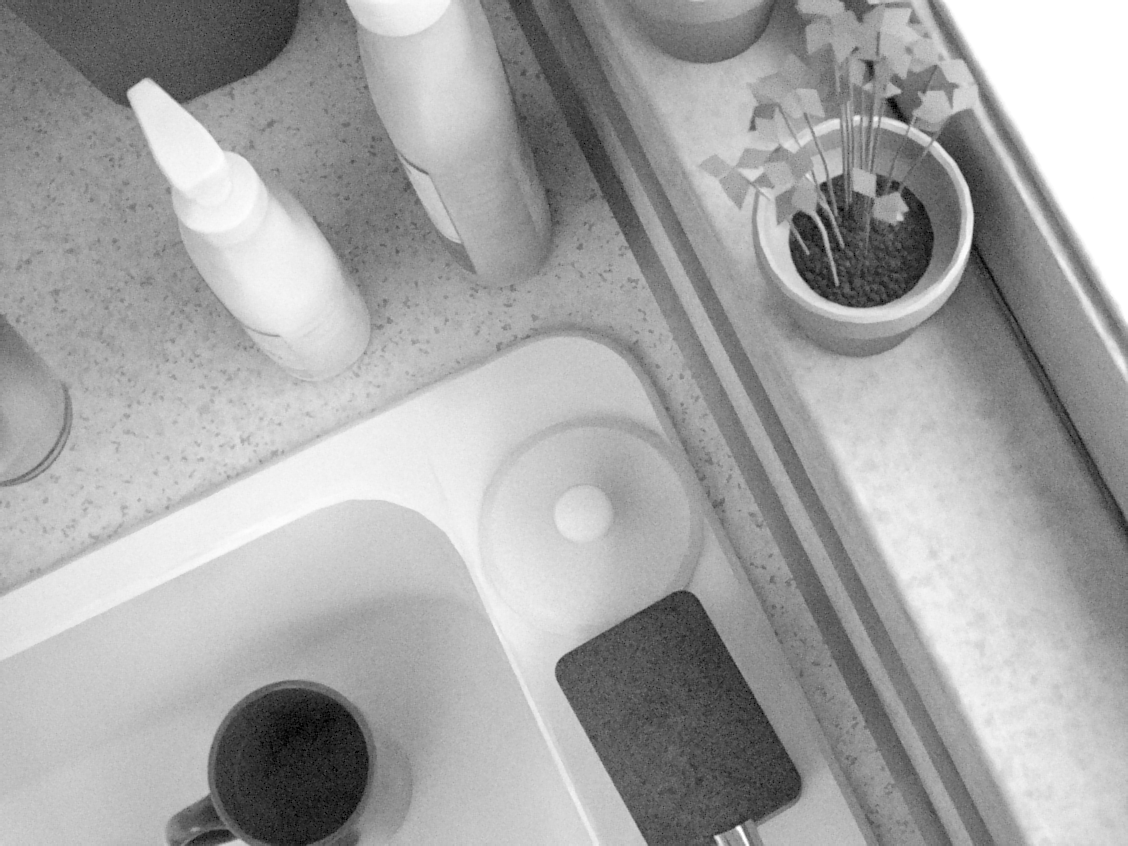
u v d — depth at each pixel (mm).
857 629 745
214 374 836
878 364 645
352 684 988
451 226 771
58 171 863
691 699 757
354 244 852
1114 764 608
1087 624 621
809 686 797
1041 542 628
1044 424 639
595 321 841
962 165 629
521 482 807
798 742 783
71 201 859
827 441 639
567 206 856
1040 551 627
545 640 796
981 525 630
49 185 861
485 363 829
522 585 796
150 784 975
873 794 785
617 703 756
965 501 632
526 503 804
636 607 793
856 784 786
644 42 678
